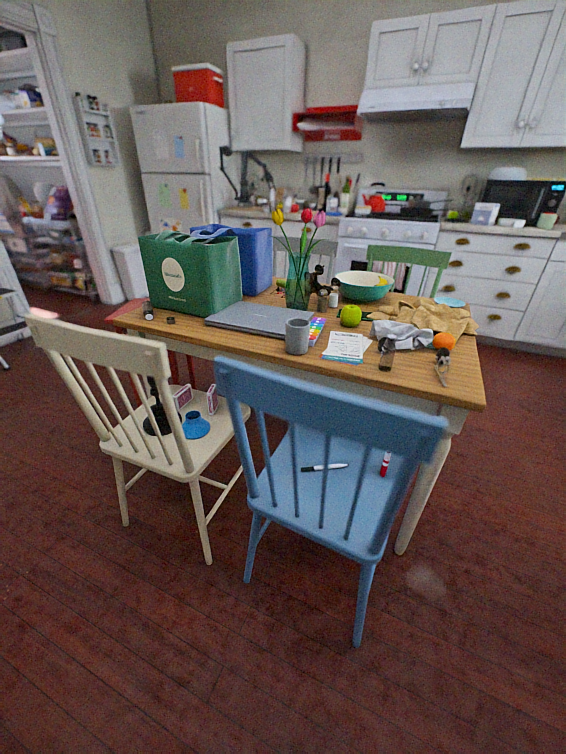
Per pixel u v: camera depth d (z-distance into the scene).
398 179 2.884
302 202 3.113
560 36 1.951
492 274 2.440
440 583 1.120
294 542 1.236
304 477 0.938
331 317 1.204
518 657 0.949
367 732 0.816
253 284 1.365
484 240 2.361
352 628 1.003
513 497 1.429
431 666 0.928
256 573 1.138
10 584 1.094
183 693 0.871
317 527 0.805
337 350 0.966
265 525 1.091
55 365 0.852
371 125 2.779
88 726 0.816
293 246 1.884
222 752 0.783
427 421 0.468
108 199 3.132
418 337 0.979
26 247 3.581
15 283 2.562
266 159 3.253
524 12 1.963
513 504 1.398
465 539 1.258
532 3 1.935
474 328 1.127
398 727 0.824
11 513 1.321
